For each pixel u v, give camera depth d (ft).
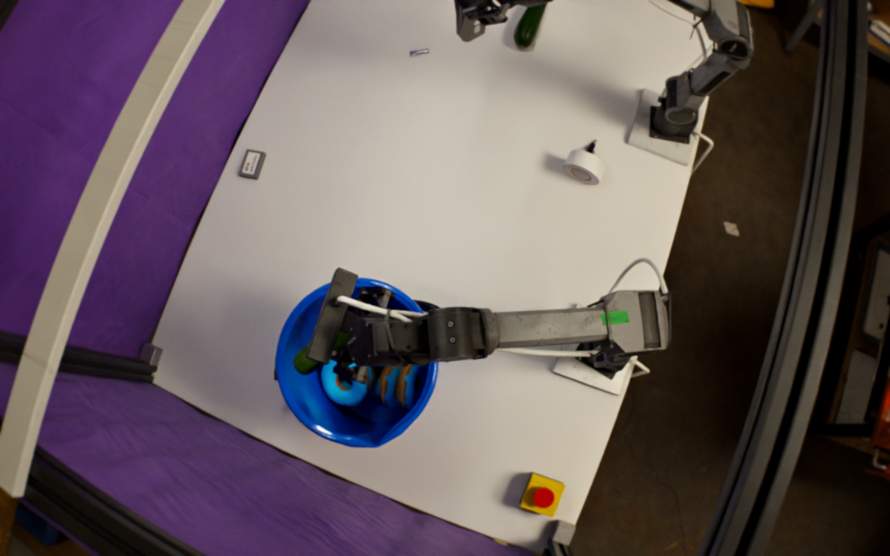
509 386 4.109
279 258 4.423
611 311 2.599
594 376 4.027
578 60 4.580
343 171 4.526
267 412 4.191
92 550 1.441
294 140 4.615
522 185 4.398
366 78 4.680
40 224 2.864
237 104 4.493
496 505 3.943
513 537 3.886
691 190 7.236
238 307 4.369
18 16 2.214
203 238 4.507
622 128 4.435
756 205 7.129
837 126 1.518
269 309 4.348
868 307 6.190
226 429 3.988
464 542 3.540
